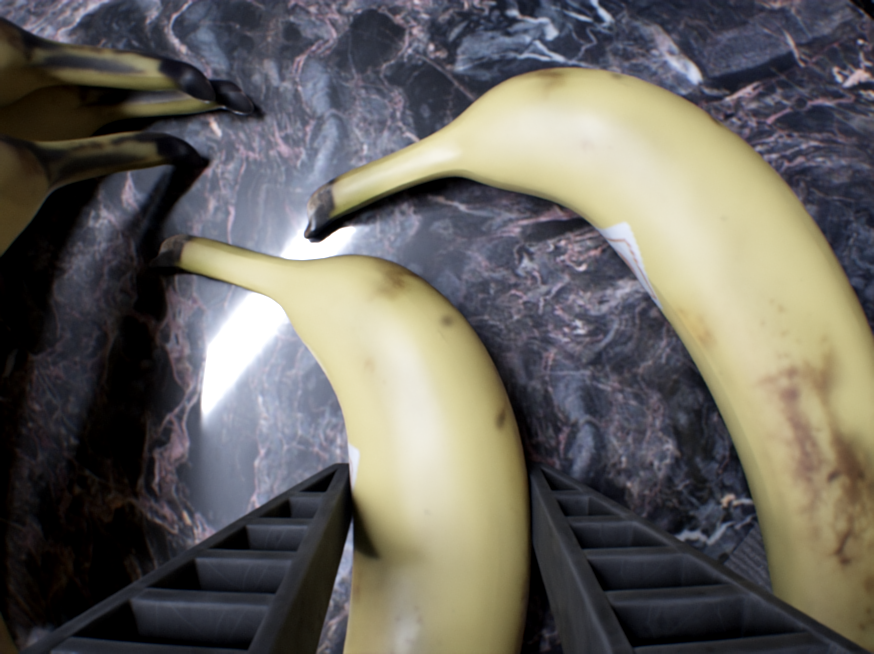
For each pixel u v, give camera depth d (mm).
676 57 169
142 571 168
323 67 175
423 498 130
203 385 171
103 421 172
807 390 126
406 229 170
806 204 163
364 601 133
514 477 135
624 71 169
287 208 172
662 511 160
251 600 88
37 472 172
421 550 129
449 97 172
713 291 132
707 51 168
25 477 172
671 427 162
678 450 161
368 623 132
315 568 104
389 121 172
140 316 173
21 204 125
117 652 73
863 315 130
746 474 143
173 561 100
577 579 94
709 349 136
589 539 116
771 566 139
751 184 129
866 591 121
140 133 158
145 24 180
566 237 167
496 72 171
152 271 174
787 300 127
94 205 177
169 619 87
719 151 131
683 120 133
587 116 137
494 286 167
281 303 152
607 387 164
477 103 149
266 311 171
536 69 171
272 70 176
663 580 102
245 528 116
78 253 176
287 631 83
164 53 179
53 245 177
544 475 148
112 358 173
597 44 170
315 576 104
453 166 152
